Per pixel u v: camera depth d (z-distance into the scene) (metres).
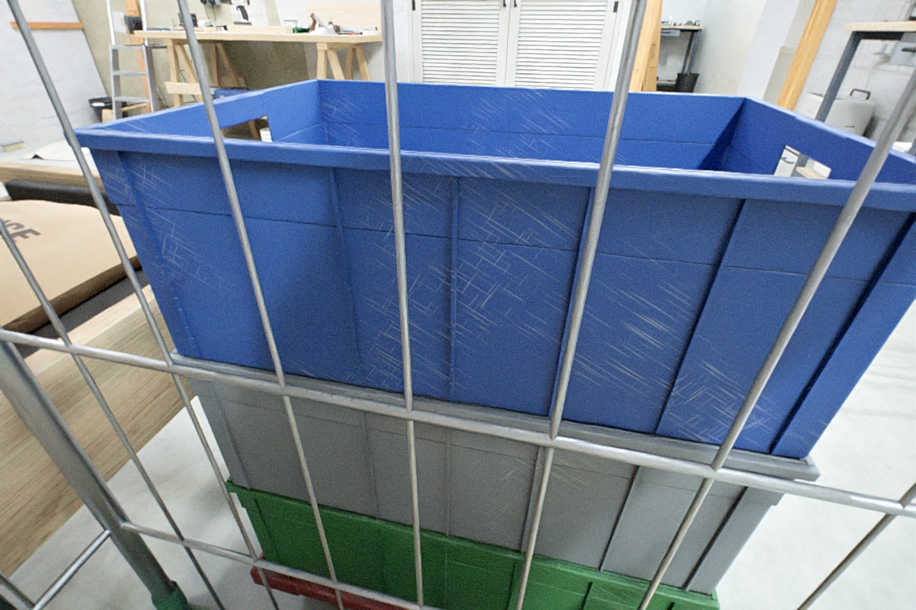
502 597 0.568
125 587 0.791
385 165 0.286
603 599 0.515
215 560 0.833
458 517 0.495
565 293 0.316
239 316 0.399
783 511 0.933
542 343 0.343
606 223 0.283
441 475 0.461
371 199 0.310
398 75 3.435
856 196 0.156
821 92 2.880
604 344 0.332
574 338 0.215
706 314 0.297
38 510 0.468
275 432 0.487
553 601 0.543
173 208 0.351
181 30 3.190
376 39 3.103
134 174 0.342
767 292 0.284
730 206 0.262
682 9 6.221
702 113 0.564
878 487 0.985
